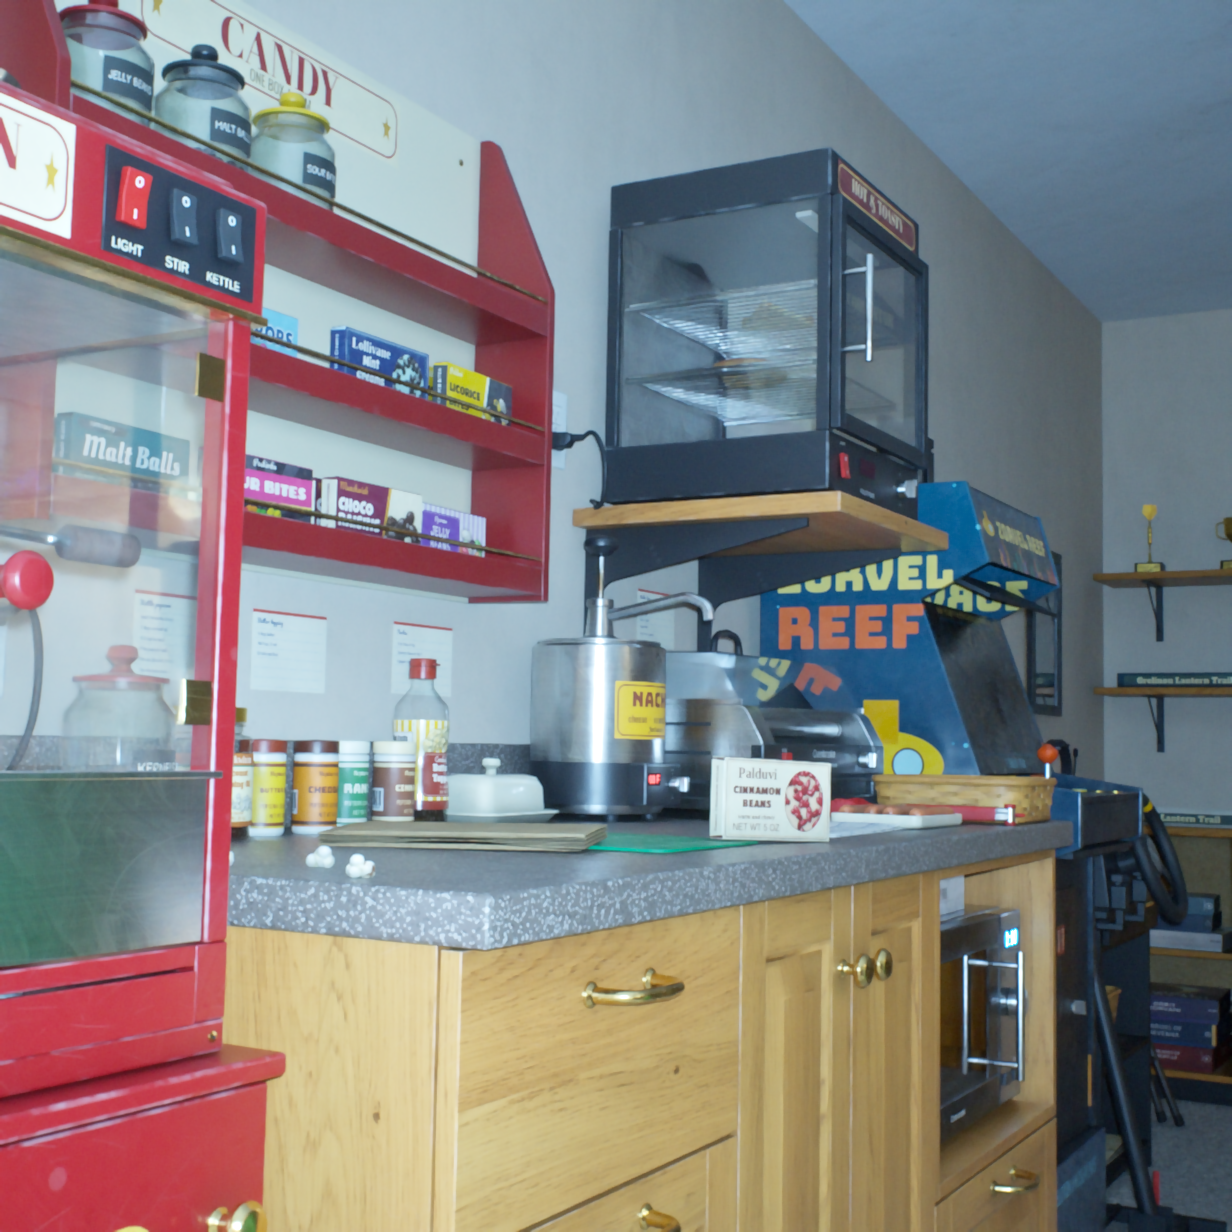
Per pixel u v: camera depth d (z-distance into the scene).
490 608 2.203
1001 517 2.883
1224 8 3.135
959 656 2.836
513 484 2.119
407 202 2.045
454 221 2.134
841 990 1.692
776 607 2.890
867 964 1.673
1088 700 5.148
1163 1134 4.318
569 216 2.412
